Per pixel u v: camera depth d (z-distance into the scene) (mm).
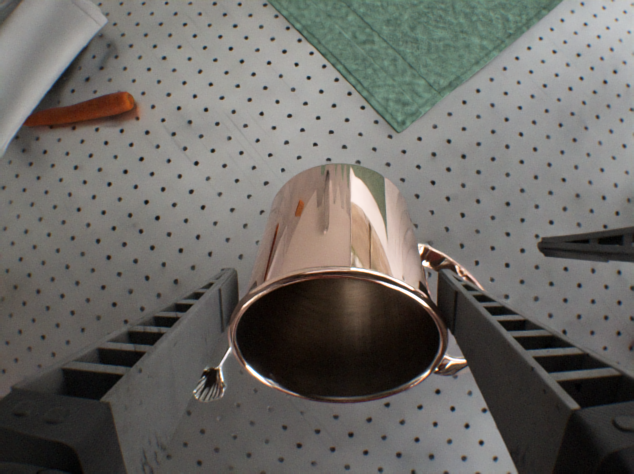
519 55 462
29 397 67
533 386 78
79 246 431
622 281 398
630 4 476
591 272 408
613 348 382
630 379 71
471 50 461
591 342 385
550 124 441
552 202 421
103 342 93
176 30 489
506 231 416
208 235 428
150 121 461
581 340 386
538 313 395
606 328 387
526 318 107
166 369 95
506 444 89
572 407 64
